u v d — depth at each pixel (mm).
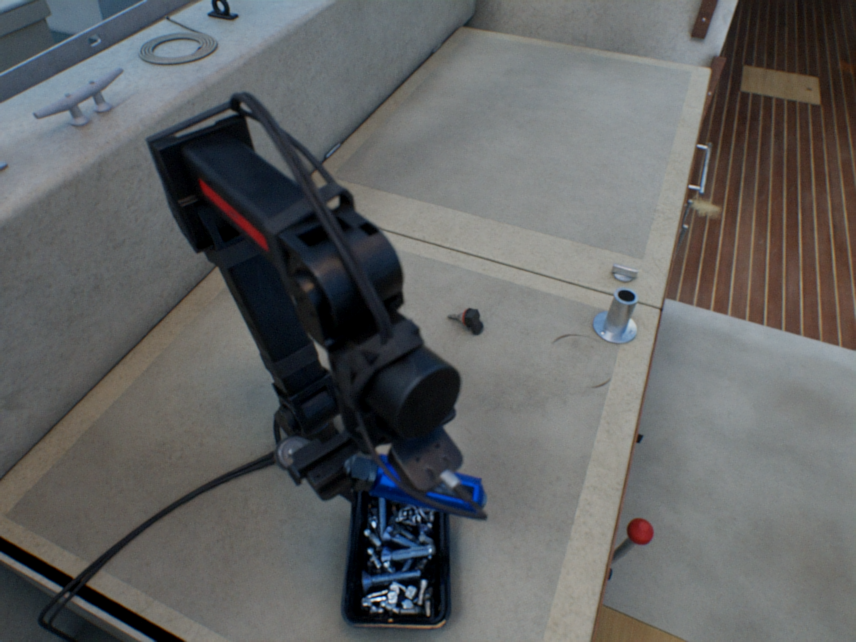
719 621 1416
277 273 621
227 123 533
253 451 780
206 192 511
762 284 2233
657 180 1220
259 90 1005
